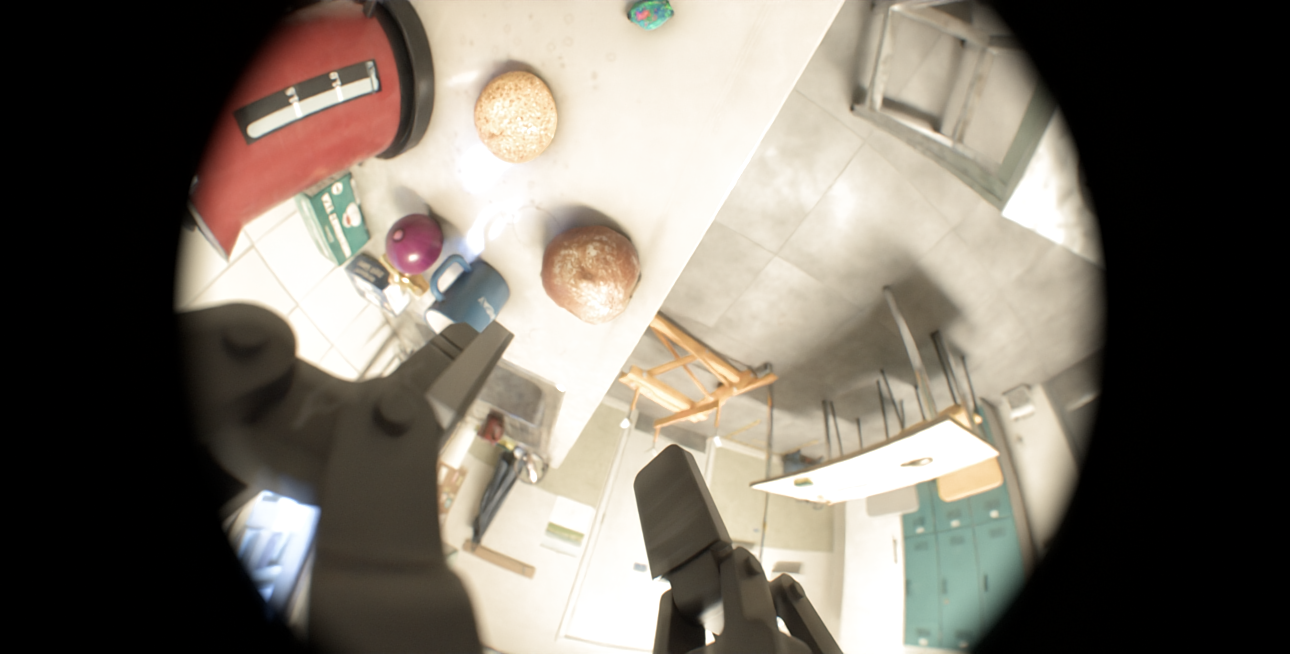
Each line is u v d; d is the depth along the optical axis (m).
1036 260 0.669
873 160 0.783
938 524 1.240
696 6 0.120
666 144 0.194
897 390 1.603
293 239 0.286
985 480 0.792
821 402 1.922
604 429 2.485
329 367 0.447
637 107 0.178
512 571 1.553
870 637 1.142
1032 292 0.764
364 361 0.568
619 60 0.155
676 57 0.147
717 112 0.168
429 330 0.636
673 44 0.141
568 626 1.437
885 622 1.132
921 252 0.938
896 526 1.565
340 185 0.264
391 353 0.679
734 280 1.372
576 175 0.230
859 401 1.800
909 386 1.540
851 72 0.612
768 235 1.150
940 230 0.837
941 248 0.883
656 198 0.229
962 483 0.912
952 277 0.942
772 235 1.144
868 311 1.251
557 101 0.185
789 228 1.096
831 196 0.940
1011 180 0.196
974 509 1.044
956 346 1.184
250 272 0.221
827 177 0.895
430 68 0.165
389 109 0.160
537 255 0.311
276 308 0.285
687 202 0.225
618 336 0.380
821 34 0.111
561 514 1.944
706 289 1.461
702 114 0.171
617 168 0.218
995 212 0.667
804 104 0.745
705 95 0.161
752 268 1.293
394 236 0.247
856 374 1.605
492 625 1.271
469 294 0.308
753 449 2.821
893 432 2.007
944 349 1.083
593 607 1.577
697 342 1.780
